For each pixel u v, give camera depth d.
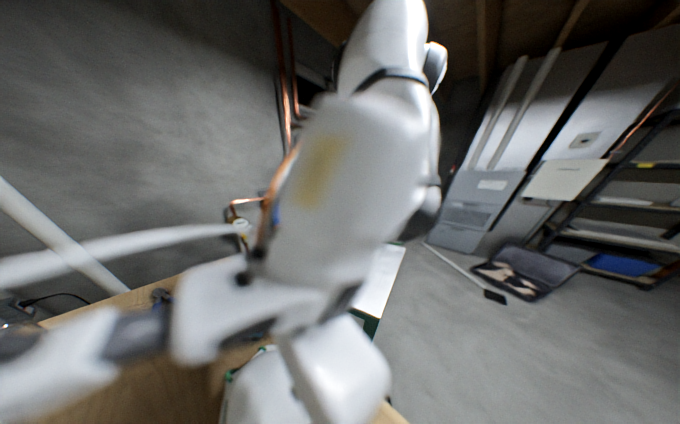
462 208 1.851
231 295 0.088
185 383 0.237
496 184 1.604
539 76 1.187
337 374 0.102
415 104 0.191
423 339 1.017
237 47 0.861
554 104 1.242
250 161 1.126
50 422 0.199
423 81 0.188
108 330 0.074
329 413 0.086
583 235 1.586
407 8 0.180
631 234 1.542
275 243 0.105
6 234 0.606
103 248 0.073
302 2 0.885
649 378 0.854
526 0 1.008
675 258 1.569
